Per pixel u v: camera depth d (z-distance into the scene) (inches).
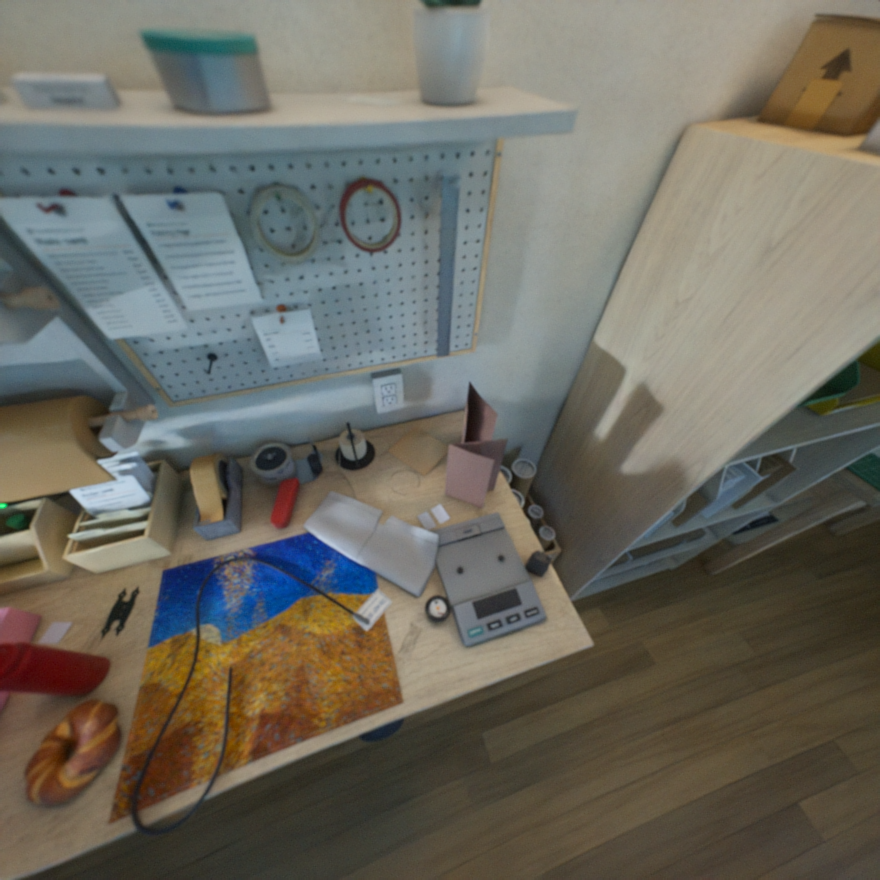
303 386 32.29
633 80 22.58
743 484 39.09
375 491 33.69
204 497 29.26
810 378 21.56
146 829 19.92
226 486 31.26
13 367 23.94
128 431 24.71
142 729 22.49
